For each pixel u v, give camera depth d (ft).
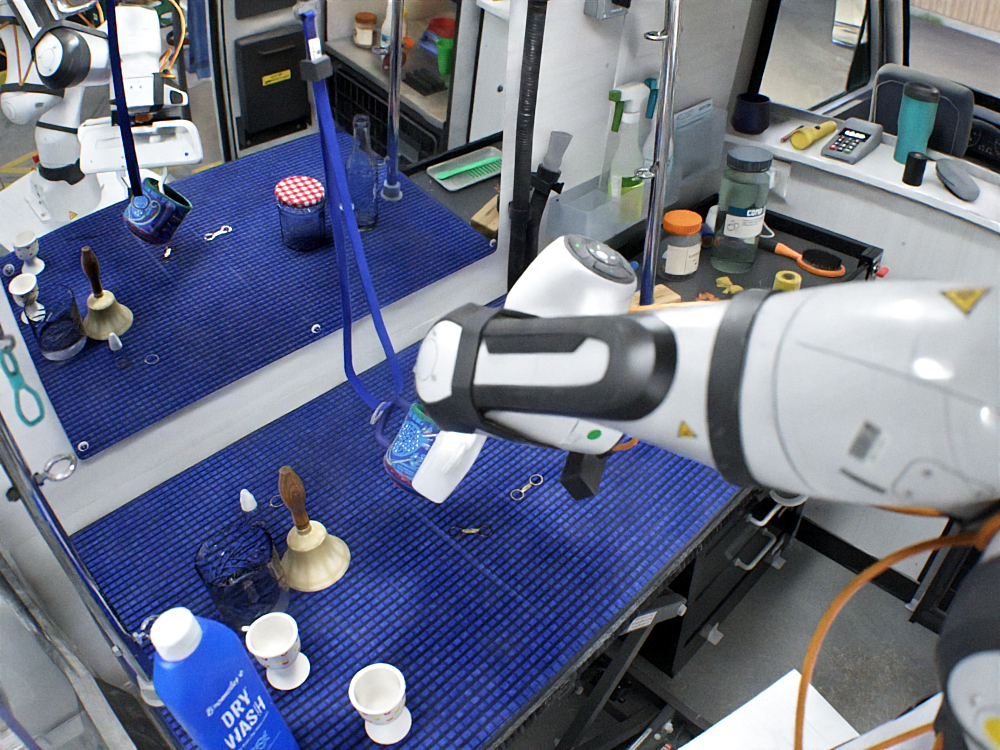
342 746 2.237
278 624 2.396
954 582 6.110
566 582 2.728
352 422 3.474
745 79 5.871
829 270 4.855
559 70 3.901
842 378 0.993
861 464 0.996
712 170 5.751
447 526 2.952
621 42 4.146
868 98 8.188
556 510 3.010
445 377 1.664
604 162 4.671
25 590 2.527
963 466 0.882
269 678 2.412
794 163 5.226
